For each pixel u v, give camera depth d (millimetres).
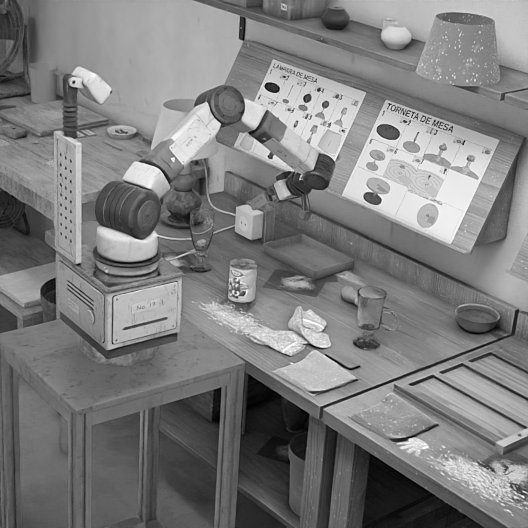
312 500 3073
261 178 4060
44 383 2866
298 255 3719
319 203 3858
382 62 3212
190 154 2914
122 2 4476
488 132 3225
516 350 3229
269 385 3042
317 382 2993
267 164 3720
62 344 3029
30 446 4128
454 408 2911
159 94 4418
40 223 5339
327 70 3668
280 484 3477
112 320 2825
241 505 3886
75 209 2833
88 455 2816
